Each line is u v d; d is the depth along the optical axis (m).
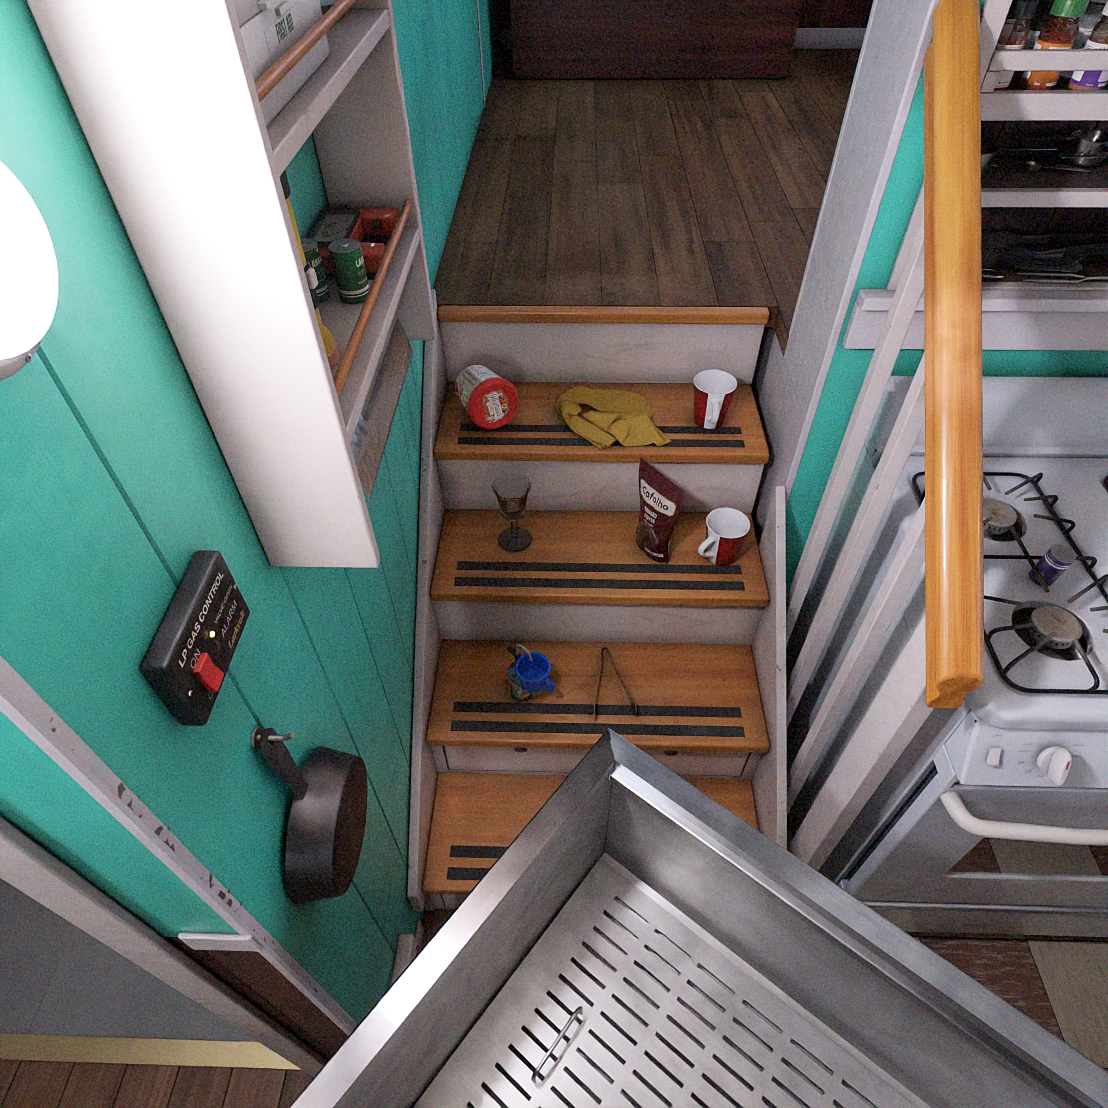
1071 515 1.177
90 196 0.476
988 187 1.064
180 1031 1.485
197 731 0.623
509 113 2.438
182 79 0.441
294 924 0.853
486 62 2.537
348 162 0.891
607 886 1.082
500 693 1.577
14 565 0.415
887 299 1.148
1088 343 1.212
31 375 0.426
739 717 1.531
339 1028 1.082
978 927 1.504
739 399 1.654
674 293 1.601
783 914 0.859
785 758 1.447
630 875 1.103
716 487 1.622
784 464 1.499
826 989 0.903
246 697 0.718
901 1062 0.888
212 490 0.644
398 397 0.929
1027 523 1.174
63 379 0.453
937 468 0.879
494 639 1.671
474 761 1.609
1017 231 1.240
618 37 2.588
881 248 1.125
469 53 2.135
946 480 0.871
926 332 0.921
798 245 1.754
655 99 2.524
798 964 0.913
